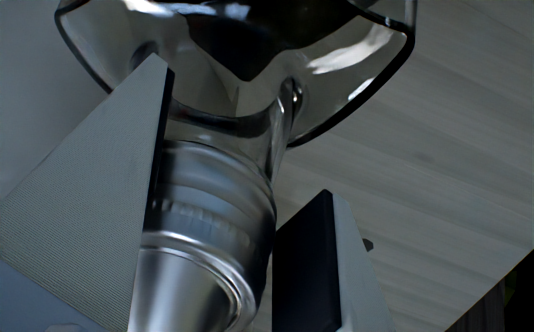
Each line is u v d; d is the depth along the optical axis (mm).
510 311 1289
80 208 113
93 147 124
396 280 376
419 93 306
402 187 338
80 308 101
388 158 329
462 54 293
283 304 154
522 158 320
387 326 147
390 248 362
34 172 111
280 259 164
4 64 248
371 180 337
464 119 311
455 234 352
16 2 263
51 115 246
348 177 338
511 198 334
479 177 329
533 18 279
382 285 379
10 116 238
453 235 352
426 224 350
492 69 295
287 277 159
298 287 154
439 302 382
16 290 91
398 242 359
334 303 144
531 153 318
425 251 361
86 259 107
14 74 247
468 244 355
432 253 361
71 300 100
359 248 160
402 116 314
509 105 304
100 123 129
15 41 254
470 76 298
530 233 346
